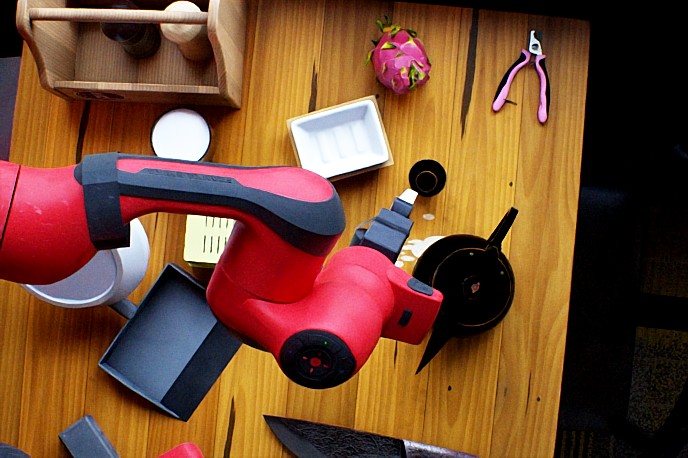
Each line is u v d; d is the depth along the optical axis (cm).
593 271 172.0
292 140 143.8
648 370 216.7
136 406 147.1
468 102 146.5
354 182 146.8
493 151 146.1
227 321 105.8
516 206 145.7
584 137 219.2
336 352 100.1
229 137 147.9
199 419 146.6
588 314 171.8
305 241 100.3
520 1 167.1
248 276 102.8
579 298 172.0
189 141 137.9
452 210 146.1
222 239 138.2
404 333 114.5
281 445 145.9
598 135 219.1
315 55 147.8
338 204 102.7
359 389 145.7
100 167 96.8
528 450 144.3
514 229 145.5
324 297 103.9
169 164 100.1
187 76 147.1
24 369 148.0
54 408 147.6
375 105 143.5
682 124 218.3
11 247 95.2
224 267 104.9
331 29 147.8
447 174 146.3
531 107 146.1
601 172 218.7
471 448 144.6
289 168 103.7
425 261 139.7
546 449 144.1
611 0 161.1
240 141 147.8
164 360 146.7
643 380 216.6
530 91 146.2
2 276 97.9
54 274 98.3
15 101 161.3
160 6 147.7
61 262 97.5
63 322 148.0
